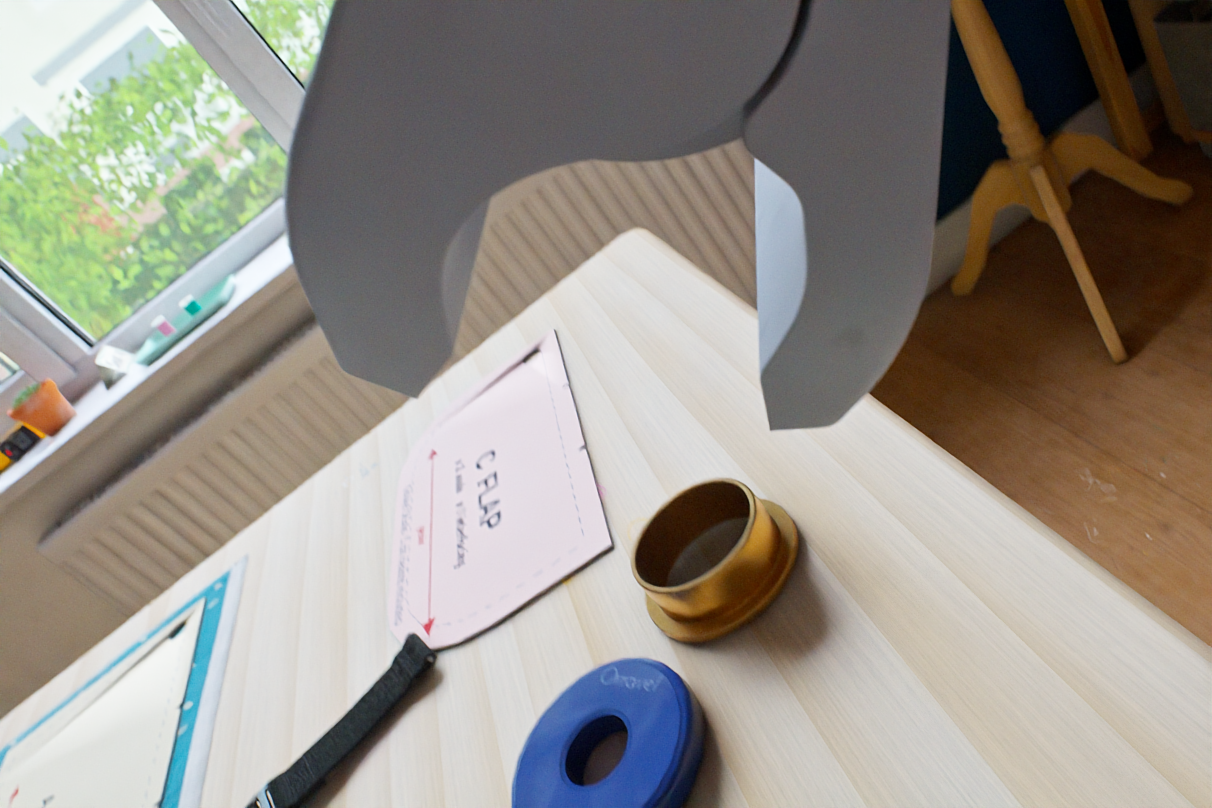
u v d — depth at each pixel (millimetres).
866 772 210
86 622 1722
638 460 360
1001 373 1641
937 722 209
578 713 264
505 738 288
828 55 105
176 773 390
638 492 344
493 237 1556
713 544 298
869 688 226
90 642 1739
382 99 114
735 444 331
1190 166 1752
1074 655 202
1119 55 1749
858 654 235
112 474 1632
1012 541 233
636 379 409
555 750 258
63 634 1719
